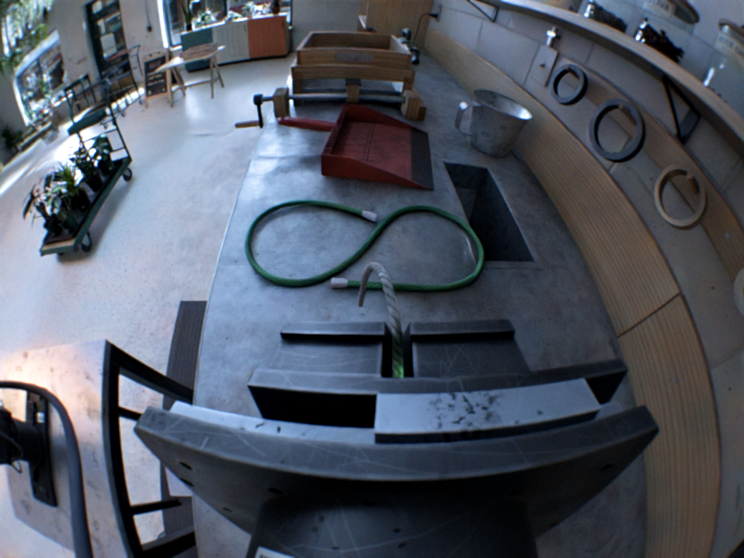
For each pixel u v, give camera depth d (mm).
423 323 67
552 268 454
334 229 444
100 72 2872
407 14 1152
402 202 494
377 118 630
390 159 557
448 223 478
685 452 184
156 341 1156
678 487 167
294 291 379
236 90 2792
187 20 2540
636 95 277
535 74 539
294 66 578
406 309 382
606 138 388
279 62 3522
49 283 1177
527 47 537
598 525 216
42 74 1804
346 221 455
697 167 190
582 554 193
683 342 241
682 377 232
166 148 2039
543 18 377
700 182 176
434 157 589
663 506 178
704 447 149
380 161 550
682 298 251
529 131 607
